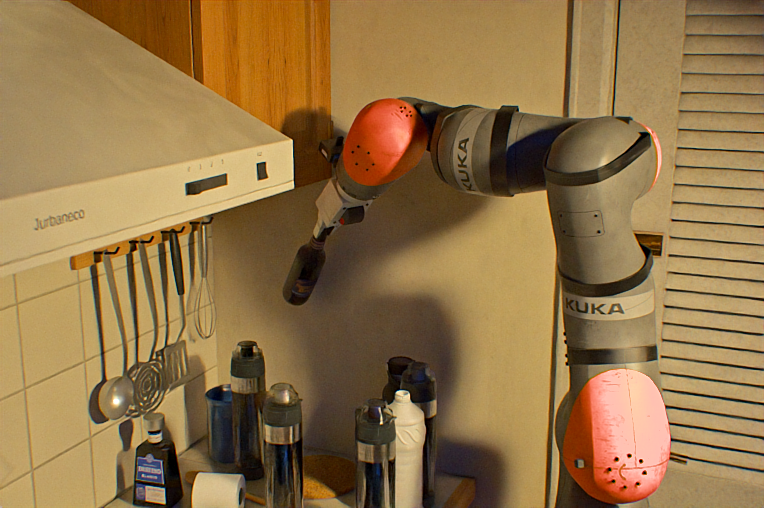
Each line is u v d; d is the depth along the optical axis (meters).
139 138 1.136
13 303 1.556
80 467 1.749
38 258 0.943
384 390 1.853
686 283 1.703
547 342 1.822
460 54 1.768
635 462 1.334
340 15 1.848
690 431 1.762
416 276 1.903
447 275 1.875
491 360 1.877
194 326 2.051
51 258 0.960
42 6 1.238
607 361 1.355
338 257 1.965
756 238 1.636
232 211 2.046
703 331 1.716
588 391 1.361
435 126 1.483
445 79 1.790
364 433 1.572
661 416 1.361
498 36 1.732
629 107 1.668
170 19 1.469
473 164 1.427
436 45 1.783
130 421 1.874
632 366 1.352
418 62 1.805
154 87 1.260
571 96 1.690
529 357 1.843
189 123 1.243
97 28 1.288
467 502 1.892
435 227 1.864
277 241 2.016
